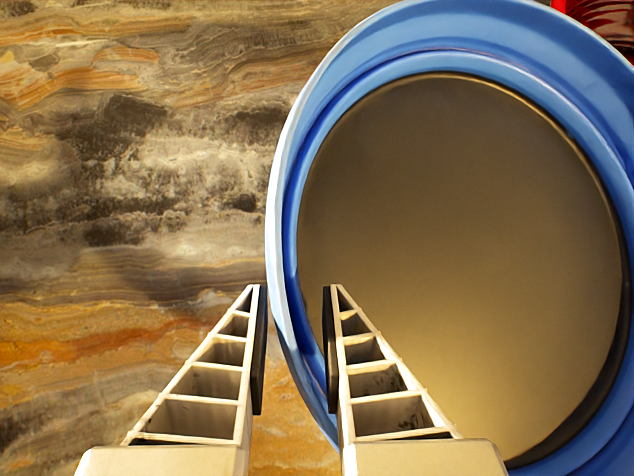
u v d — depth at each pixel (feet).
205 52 0.998
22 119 0.925
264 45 1.011
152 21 1.019
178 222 0.870
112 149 0.913
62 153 0.905
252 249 0.859
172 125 0.936
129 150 0.914
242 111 0.954
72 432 0.745
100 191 0.883
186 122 0.940
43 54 0.978
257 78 0.982
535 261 0.558
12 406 0.753
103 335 0.797
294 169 0.460
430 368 0.489
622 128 0.602
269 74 0.987
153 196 0.884
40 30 0.998
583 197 0.618
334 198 0.494
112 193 0.883
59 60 0.975
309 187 0.489
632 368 0.562
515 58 0.590
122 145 0.916
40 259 0.835
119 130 0.927
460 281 0.516
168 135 0.928
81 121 0.930
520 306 0.538
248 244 0.862
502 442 0.504
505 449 0.504
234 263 0.849
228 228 0.870
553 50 0.574
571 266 0.581
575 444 0.518
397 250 0.501
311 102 0.449
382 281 0.489
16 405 0.754
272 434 0.758
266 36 1.019
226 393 0.328
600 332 0.582
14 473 0.722
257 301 0.380
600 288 0.595
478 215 0.543
